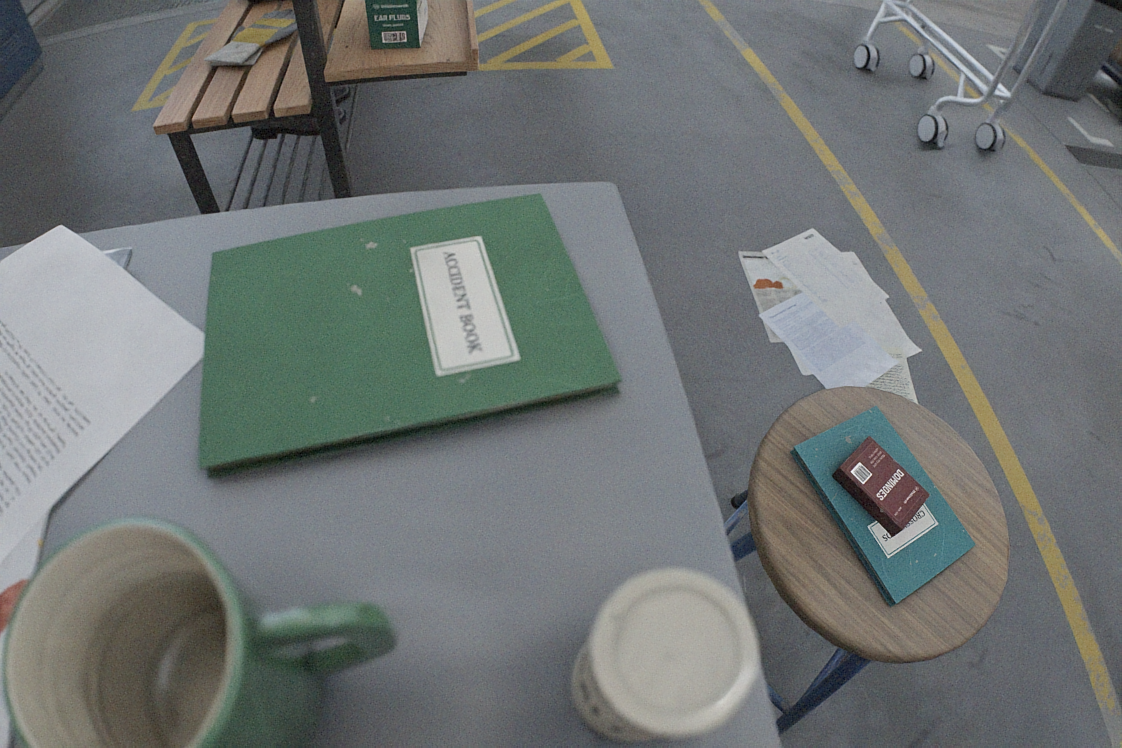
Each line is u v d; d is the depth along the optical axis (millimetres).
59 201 1492
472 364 304
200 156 1611
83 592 167
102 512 256
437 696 225
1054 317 1431
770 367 1264
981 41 2670
